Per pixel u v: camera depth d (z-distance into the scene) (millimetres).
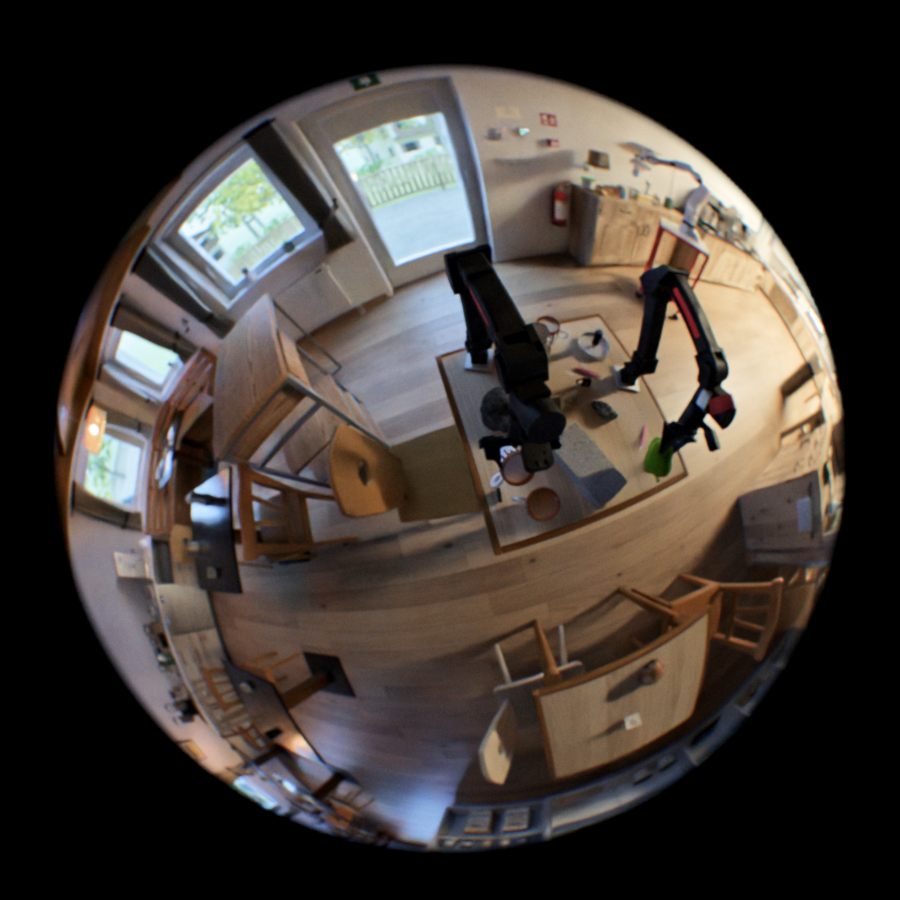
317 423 1231
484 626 1208
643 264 1554
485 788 649
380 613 1351
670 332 1360
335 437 722
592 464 577
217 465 2143
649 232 1071
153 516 1444
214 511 951
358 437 835
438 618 1275
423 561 1387
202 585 872
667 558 1036
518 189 1120
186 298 901
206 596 1623
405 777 807
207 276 990
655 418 602
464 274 327
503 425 671
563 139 496
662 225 692
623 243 1293
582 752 315
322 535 1578
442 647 1217
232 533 883
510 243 1709
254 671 944
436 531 1417
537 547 1268
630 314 1484
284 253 1282
